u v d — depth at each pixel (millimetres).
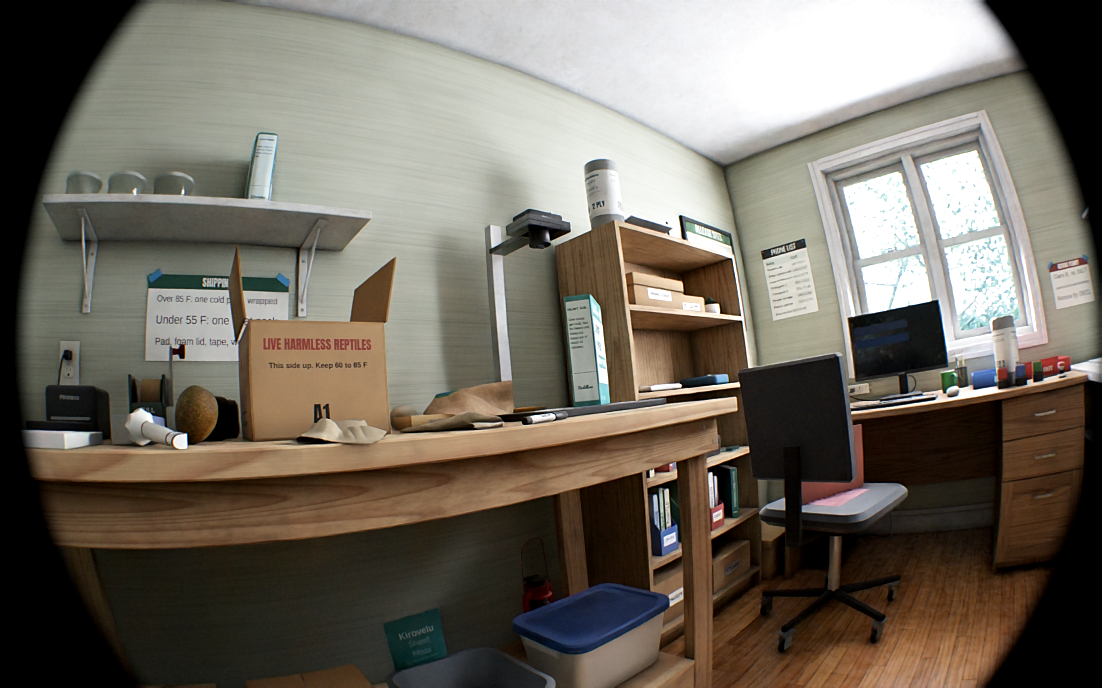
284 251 1187
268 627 967
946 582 1308
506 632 1445
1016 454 1164
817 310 2503
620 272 1582
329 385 787
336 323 811
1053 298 1394
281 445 547
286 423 724
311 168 1259
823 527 1298
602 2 1473
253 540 500
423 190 1510
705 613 1135
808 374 1331
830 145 2372
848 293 2352
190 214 858
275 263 1166
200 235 979
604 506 1623
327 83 1306
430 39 1580
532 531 1587
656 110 2270
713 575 1744
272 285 1153
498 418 789
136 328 875
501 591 1466
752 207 2806
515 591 1500
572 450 872
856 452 1528
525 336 1697
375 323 862
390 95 1461
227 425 743
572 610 1140
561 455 854
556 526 1511
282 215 996
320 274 1254
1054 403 1041
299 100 1239
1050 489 1011
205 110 1024
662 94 2123
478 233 1631
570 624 1052
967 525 1714
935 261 1991
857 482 1514
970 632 904
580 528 1535
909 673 878
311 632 1044
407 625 1015
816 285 2506
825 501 1455
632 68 1908
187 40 955
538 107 1916
